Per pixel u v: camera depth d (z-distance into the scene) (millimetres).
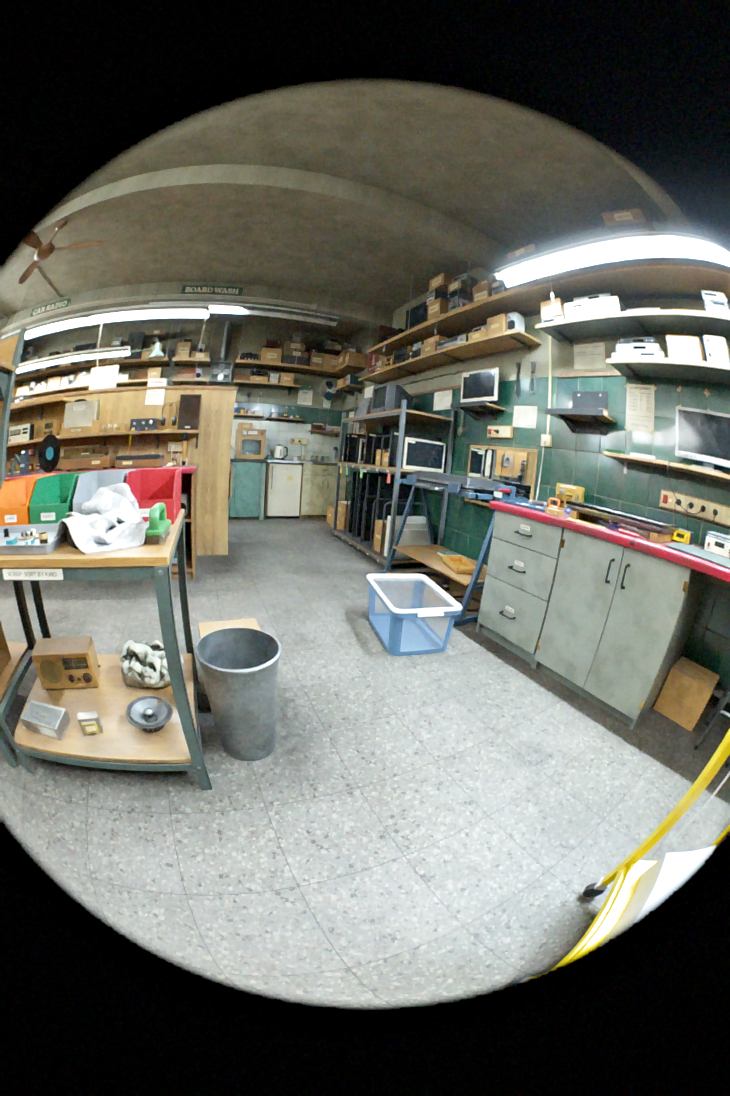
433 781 979
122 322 3653
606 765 939
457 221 1886
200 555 3111
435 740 1186
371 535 3657
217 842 634
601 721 1211
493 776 987
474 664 1750
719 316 692
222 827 693
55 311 2146
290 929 402
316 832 746
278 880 558
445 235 1902
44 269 1292
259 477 4896
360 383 4957
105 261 1860
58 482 915
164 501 913
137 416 2538
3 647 740
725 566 782
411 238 2292
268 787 889
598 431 1877
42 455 1733
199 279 2936
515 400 2523
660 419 1451
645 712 1165
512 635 1833
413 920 459
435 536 3583
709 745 801
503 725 1263
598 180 766
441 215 1821
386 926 441
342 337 5412
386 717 1312
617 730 1127
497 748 1129
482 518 2965
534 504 1935
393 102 538
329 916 464
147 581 2337
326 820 796
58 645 865
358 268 2972
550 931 313
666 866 214
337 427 5816
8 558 465
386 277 3147
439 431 3451
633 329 1402
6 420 666
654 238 677
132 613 1821
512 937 339
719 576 784
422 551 2940
